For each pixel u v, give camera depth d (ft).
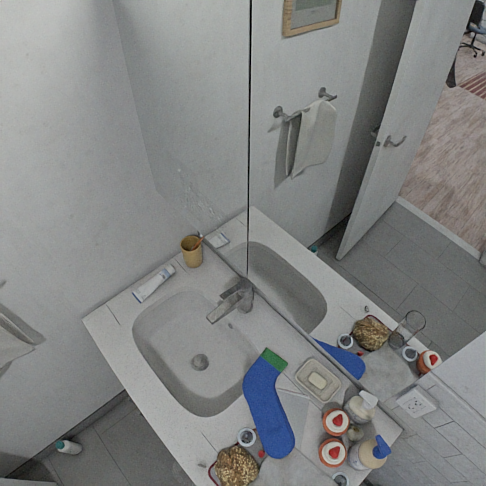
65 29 1.770
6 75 1.696
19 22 1.557
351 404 2.724
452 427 2.208
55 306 3.181
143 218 3.351
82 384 4.397
